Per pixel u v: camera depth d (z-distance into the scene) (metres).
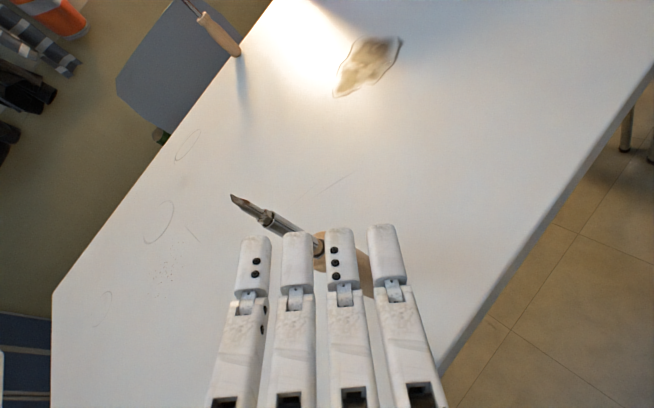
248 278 0.140
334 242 0.149
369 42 0.478
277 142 0.501
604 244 0.811
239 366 0.110
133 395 0.431
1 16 1.467
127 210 0.722
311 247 0.152
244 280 0.140
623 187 0.840
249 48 0.733
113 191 2.050
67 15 1.515
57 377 0.569
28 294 2.005
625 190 0.835
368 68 0.453
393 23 0.466
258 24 0.767
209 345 0.391
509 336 0.839
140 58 1.005
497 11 0.365
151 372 0.430
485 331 0.873
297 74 0.558
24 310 2.027
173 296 0.478
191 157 0.654
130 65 0.993
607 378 0.707
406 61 0.414
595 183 0.879
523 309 0.847
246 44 0.755
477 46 0.359
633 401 0.671
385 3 0.500
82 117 1.810
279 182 0.454
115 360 0.490
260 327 0.124
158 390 0.407
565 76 0.287
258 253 0.148
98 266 0.678
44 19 1.504
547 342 0.790
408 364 0.106
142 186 0.734
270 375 0.108
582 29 0.297
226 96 0.688
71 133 1.810
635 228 0.791
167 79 1.055
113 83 1.830
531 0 0.345
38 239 1.920
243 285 0.138
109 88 1.829
